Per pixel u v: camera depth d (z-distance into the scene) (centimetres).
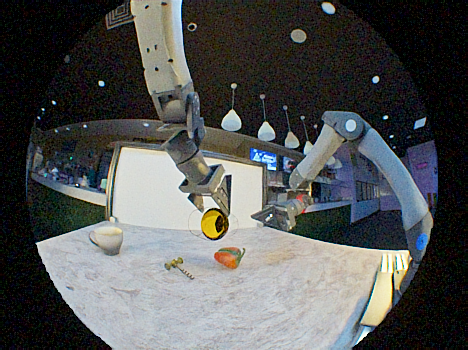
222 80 161.2
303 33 53.2
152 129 275.1
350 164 255.7
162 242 44.5
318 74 111.2
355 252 25.0
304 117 231.6
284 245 50.1
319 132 276.7
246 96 198.0
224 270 30.4
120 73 92.9
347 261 22.2
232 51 104.6
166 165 72.3
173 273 24.6
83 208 55.3
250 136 328.5
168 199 70.1
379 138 9.4
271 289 20.5
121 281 13.1
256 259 38.0
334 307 8.1
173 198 71.5
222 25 62.4
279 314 11.8
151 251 33.7
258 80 156.2
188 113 15.7
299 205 32.4
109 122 195.0
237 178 92.2
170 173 72.8
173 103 14.2
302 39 63.1
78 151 186.6
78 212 49.7
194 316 11.5
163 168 71.2
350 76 81.2
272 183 174.1
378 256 14.0
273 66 123.0
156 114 239.3
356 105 131.6
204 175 23.7
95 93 98.8
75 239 13.7
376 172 324.4
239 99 207.8
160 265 26.7
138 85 137.9
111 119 190.4
